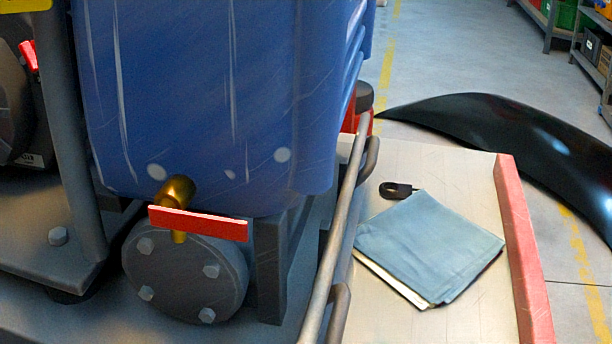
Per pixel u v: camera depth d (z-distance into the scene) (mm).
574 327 1308
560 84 3099
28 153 511
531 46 3859
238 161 322
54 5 302
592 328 1296
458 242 634
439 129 2323
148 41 291
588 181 1874
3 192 505
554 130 2235
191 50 288
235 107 302
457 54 3473
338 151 708
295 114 306
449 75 3075
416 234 648
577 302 1397
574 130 2296
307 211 563
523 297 519
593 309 1364
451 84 2940
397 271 589
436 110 2437
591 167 1954
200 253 375
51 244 434
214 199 349
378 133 2349
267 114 301
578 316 1345
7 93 432
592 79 3271
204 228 309
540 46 3893
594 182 1867
